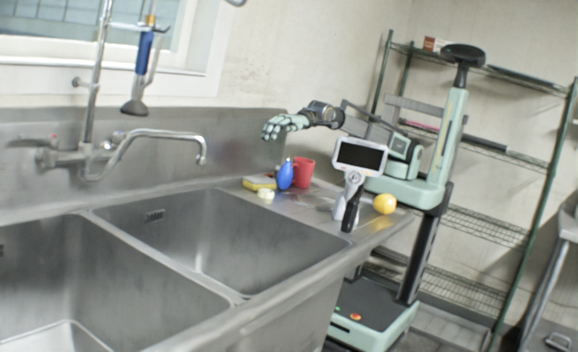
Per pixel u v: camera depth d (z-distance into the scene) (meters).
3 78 0.956
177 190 1.500
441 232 3.009
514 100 2.692
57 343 1.103
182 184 1.554
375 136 1.902
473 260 2.914
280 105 2.006
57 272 1.148
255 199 1.594
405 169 2.194
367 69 2.650
